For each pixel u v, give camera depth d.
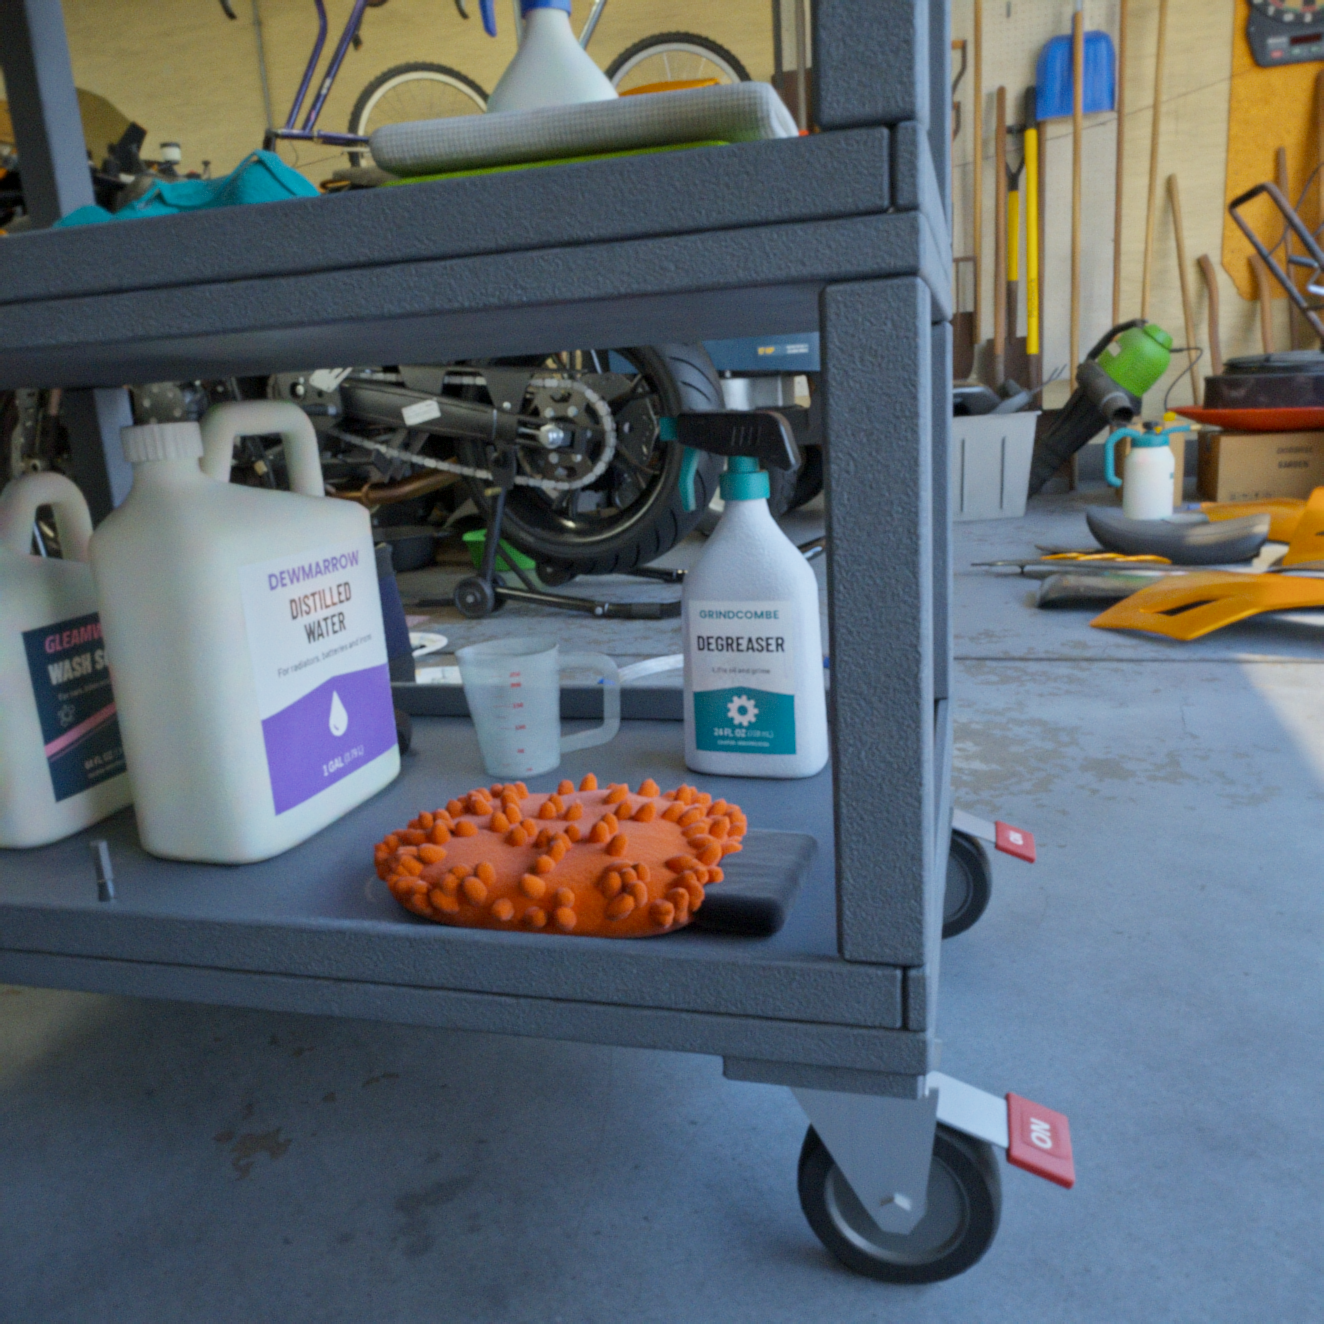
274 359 0.736
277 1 4.809
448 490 4.257
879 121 0.403
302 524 0.729
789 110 4.219
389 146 0.493
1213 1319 0.527
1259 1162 0.628
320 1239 0.616
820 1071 0.505
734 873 0.602
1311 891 0.937
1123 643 1.797
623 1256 0.589
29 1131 0.727
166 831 0.713
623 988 0.516
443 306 0.459
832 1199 0.557
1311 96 3.798
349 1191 0.652
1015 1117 0.539
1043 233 4.050
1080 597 2.171
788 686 0.783
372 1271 0.590
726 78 4.347
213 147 5.064
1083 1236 0.583
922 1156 0.529
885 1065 0.490
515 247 0.447
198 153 5.094
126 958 0.593
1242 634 1.805
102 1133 0.720
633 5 4.384
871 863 0.469
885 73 0.396
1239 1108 0.674
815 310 0.592
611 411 2.347
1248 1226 0.582
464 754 0.908
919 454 0.425
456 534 3.893
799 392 4.530
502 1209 0.629
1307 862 0.990
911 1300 0.550
